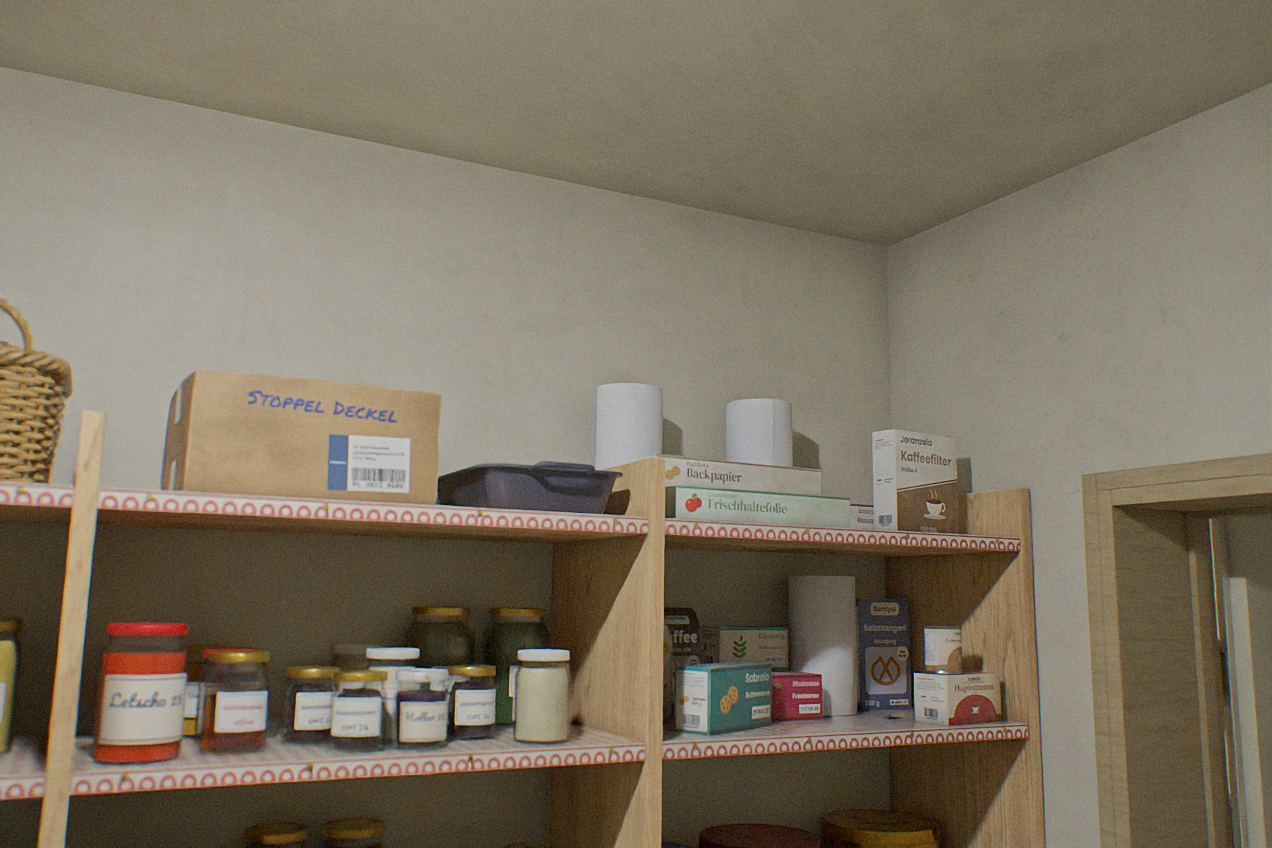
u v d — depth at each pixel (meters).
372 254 1.648
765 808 1.827
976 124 1.577
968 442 1.881
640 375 1.833
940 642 1.674
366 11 1.298
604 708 1.494
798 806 1.857
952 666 1.667
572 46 1.372
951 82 1.451
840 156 1.698
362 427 1.317
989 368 1.851
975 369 1.881
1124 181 1.636
